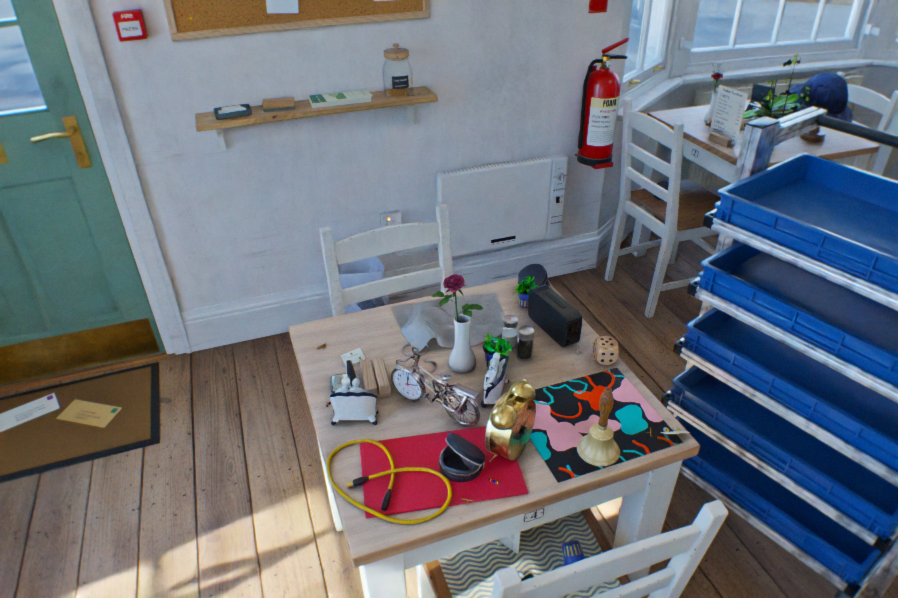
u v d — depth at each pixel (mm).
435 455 1215
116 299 2485
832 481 1406
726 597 1749
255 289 2668
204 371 2596
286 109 2205
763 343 1633
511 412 1118
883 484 1472
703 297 1504
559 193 2834
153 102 2146
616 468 1187
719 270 1461
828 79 2464
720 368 1545
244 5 2071
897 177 4009
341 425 1290
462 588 1304
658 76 3155
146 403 2427
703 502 2022
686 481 2094
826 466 1523
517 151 2736
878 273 1163
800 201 1487
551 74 2594
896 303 1150
